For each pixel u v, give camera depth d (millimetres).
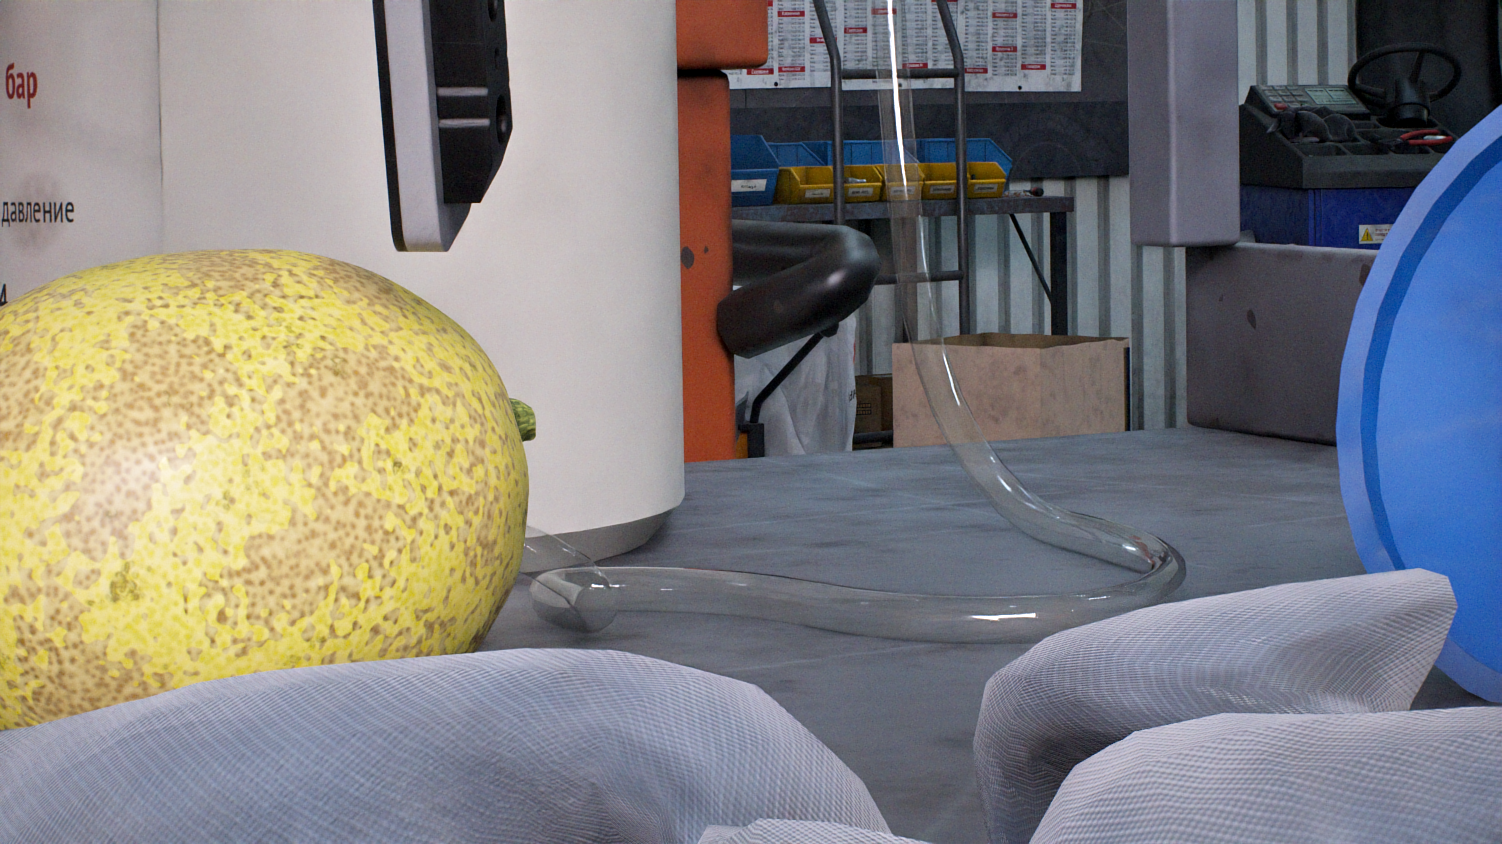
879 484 843
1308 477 839
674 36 739
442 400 461
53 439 437
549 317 687
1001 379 6925
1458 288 563
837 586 668
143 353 443
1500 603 547
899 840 232
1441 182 556
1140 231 948
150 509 435
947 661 576
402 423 453
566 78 687
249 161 664
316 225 665
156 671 439
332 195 665
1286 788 245
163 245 668
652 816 249
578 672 255
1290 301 923
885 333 8352
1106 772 263
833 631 612
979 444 935
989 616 625
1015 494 816
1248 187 7677
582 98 691
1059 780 301
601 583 679
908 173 7587
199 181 665
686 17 1101
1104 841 249
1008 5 8349
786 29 8087
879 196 7517
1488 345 565
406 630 456
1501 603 547
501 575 472
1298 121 7350
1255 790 246
